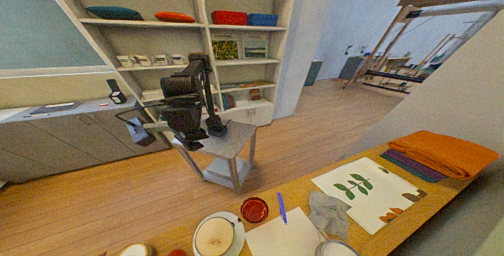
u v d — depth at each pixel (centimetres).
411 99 76.9
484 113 59.0
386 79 508.2
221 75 158.9
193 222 42.7
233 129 93.8
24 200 119.3
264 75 181.3
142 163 155.8
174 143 82.2
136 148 151.5
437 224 44.6
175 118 27.1
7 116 100.1
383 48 501.1
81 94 123.3
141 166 152.1
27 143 107.5
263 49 151.9
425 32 525.1
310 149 177.6
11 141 102.5
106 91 128.8
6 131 97.0
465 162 50.8
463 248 30.6
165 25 93.9
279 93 199.7
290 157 165.2
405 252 39.1
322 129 218.0
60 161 128.9
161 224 104.4
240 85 162.5
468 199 50.2
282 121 238.8
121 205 116.2
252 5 121.9
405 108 80.4
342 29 377.3
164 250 36.9
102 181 135.7
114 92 122.9
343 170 59.4
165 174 143.2
